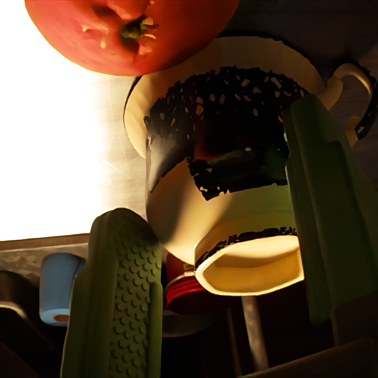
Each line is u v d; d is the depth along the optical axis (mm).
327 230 101
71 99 184
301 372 76
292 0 158
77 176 223
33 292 1662
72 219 250
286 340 3242
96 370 127
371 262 90
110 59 111
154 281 169
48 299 1363
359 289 88
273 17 164
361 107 207
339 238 98
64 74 174
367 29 171
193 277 1411
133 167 223
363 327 81
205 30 114
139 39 109
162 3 102
